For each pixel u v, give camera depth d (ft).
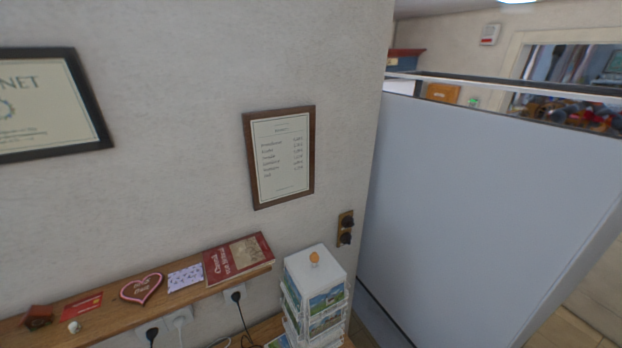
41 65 1.468
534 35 6.104
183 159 2.136
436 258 2.984
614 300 5.596
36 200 1.766
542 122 1.895
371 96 2.850
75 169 1.799
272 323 3.566
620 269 5.425
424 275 3.223
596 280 5.828
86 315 2.006
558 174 1.805
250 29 1.959
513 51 6.544
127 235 2.183
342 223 3.494
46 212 1.825
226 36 1.900
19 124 1.529
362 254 4.479
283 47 2.140
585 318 6.136
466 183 2.441
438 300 3.104
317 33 2.232
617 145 1.526
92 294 2.177
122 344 2.651
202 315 3.039
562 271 1.913
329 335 3.048
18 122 1.524
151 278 2.279
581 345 5.689
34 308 1.873
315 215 3.255
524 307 2.216
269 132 2.372
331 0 2.167
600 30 5.165
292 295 2.721
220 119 2.143
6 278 1.881
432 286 3.142
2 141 1.525
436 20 8.228
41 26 1.432
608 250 5.552
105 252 2.154
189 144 2.107
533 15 6.067
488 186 2.261
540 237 1.990
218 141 2.216
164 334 2.875
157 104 1.872
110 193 1.976
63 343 1.817
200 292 2.187
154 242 2.332
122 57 1.661
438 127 2.576
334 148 2.916
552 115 11.731
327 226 3.472
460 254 2.678
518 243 2.144
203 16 1.778
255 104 2.235
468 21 7.379
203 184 2.321
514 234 2.156
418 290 3.386
